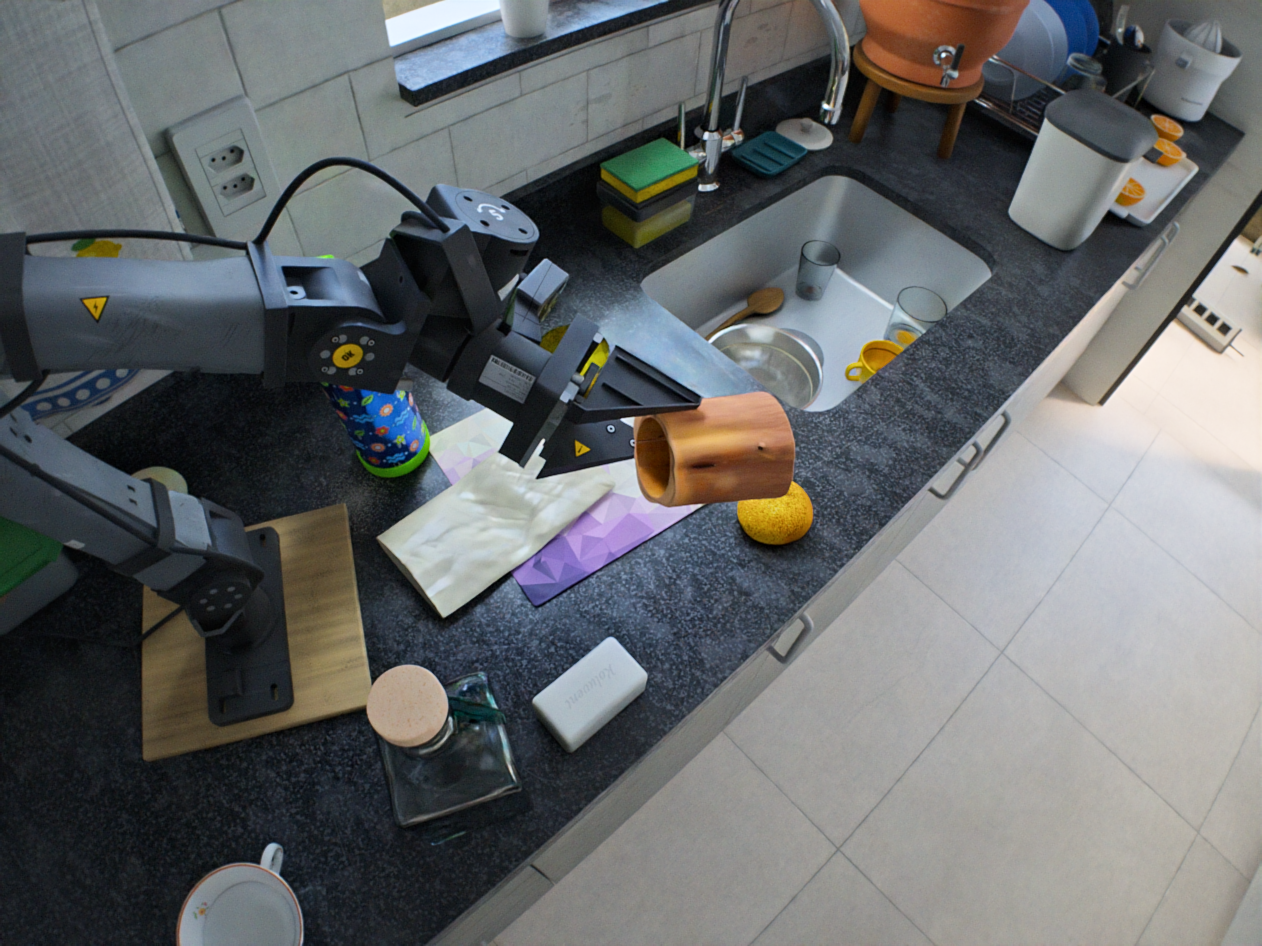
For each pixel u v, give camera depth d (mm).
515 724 607
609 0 789
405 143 727
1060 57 1090
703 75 966
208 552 487
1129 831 1369
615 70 854
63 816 539
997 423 1229
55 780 555
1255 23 1157
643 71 886
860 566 1097
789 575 692
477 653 641
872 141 1120
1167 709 1516
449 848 551
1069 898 1300
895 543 1306
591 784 583
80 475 410
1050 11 1047
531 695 622
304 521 696
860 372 1045
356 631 637
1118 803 1402
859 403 811
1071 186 906
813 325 1144
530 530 700
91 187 465
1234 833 1354
